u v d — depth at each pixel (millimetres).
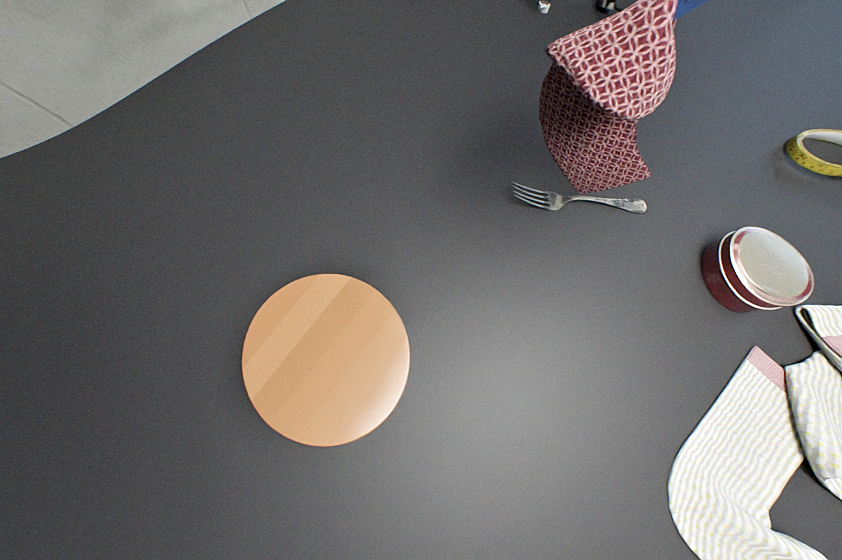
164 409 294
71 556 253
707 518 256
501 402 305
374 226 365
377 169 390
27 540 258
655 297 339
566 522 265
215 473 276
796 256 305
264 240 359
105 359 309
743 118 442
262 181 385
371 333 221
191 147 407
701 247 361
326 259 352
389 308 227
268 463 282
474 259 353
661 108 441
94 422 288
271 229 363
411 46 472
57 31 407
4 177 391
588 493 273
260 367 212
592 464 283
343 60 460
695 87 463
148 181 389
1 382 301
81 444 281
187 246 356
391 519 268
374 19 500
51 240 359
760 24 522
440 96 433
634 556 254
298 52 470
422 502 273
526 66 460
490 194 380
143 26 455
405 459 287
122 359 310
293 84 443
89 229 365
